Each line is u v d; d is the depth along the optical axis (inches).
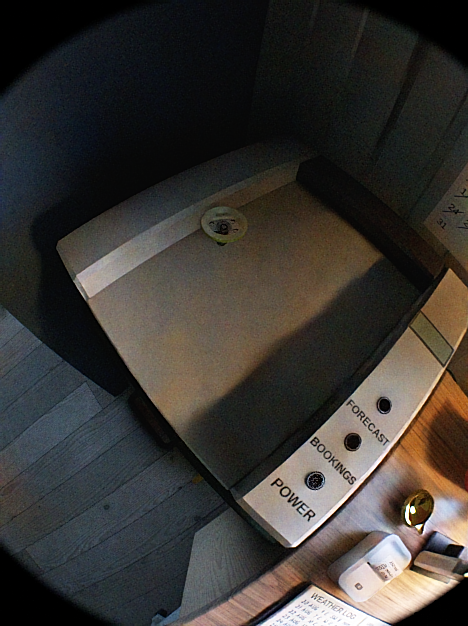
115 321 11.11
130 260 11.70
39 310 19.25
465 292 12.26
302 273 13.00
